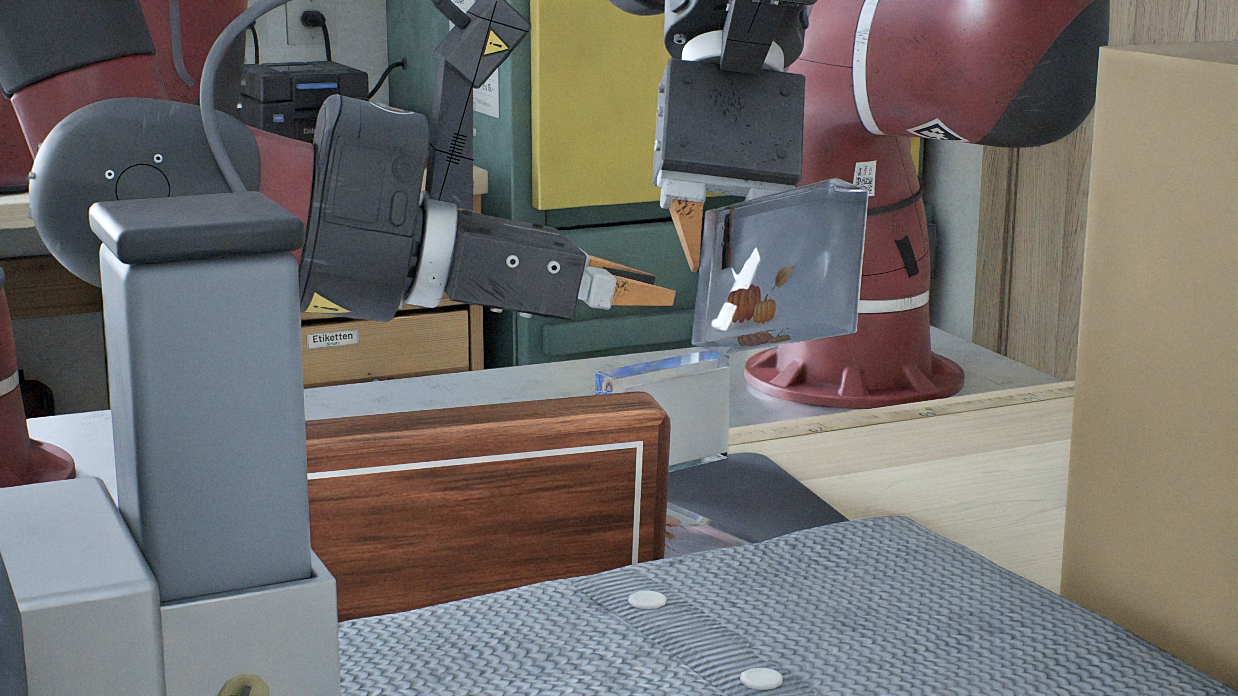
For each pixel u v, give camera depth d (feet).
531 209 8.547
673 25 3.249
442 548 2.809
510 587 2.872
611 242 8.623
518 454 2.792
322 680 1.056
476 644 2.070
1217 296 2.056
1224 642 2.106
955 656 2.045
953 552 2.351
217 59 2.645
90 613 0.946
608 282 2.874
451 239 2.846
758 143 3.177
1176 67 2.078
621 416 2.828
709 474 3.997
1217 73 2.019
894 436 4.328
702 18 3.217
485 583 2.855
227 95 4.169
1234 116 2.001
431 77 9.387
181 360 0.984
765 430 4.366
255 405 1.008
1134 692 1.966
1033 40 4.569
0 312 4.431
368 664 2.009
